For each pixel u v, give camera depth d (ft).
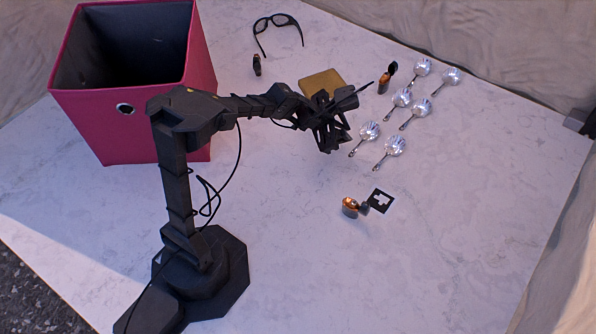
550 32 3.358
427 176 3.438
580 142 3.570
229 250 3.117
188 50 2.989
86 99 2.882
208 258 2.662
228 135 3.728
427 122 3.735
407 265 3.045
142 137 3.269
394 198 3.339
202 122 1.973
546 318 2.327
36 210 3.384
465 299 2.903
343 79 4.046
